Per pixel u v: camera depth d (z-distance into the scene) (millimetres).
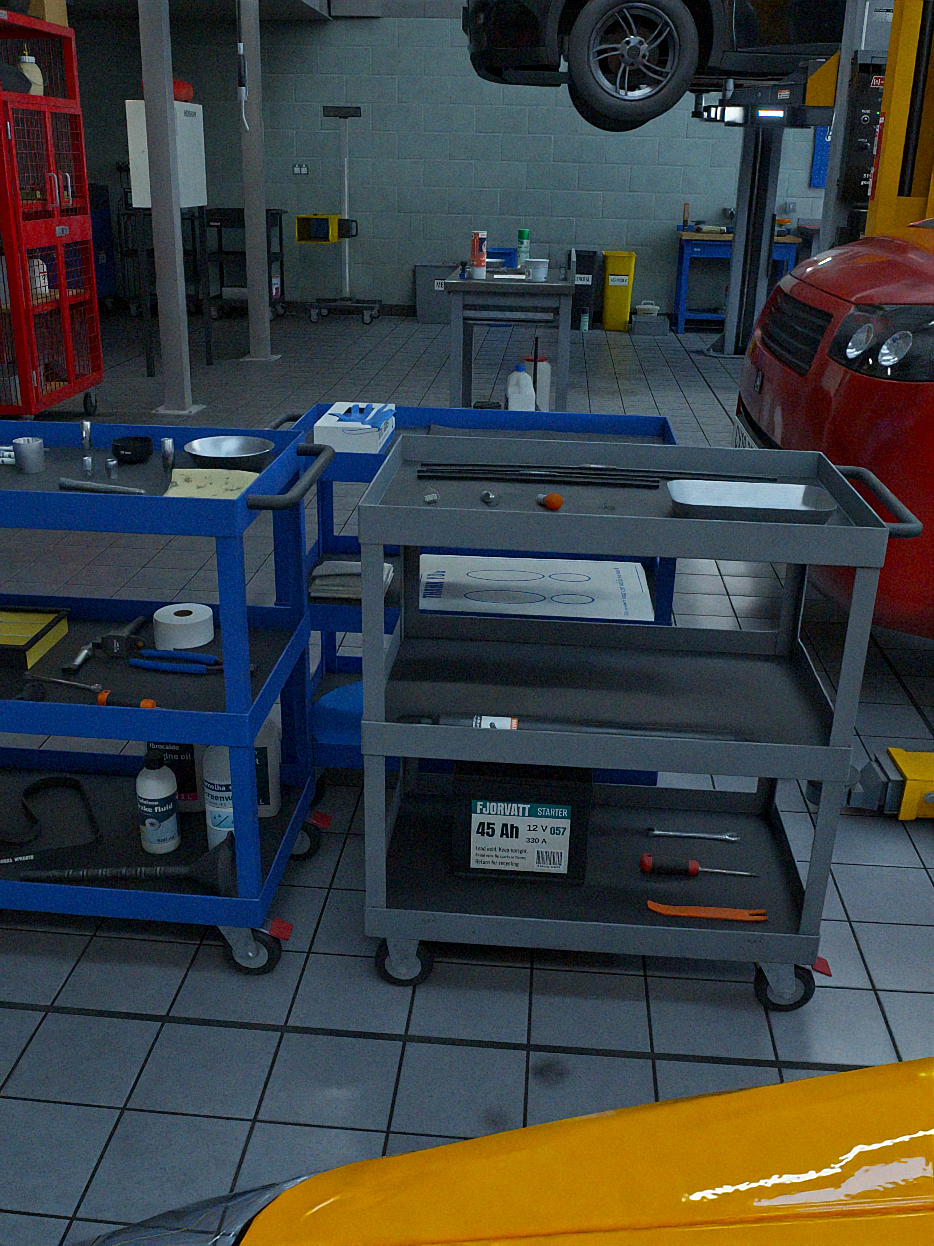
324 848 2323
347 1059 1774
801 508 1751
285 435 2014
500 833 1956
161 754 1999
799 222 9776
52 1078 1717
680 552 1571
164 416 6162
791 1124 475
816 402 2892
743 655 2083
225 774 1954
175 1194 1527
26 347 5227
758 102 5700
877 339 2814
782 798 2546
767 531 1550
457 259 10140
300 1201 493
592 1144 490
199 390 6872
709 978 1972
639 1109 517
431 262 10129
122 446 1925
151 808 1997
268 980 1942
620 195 9831
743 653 2092
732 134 9577
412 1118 1665
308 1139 1623
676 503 1659
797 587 2037
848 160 5128
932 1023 1871
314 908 2135
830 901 2187
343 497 4745
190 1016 1854
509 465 1939
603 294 9762
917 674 3194
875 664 3253
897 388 2598
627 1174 466
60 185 5429
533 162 9791
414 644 2098
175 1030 1823
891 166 4461
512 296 4898
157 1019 1846
